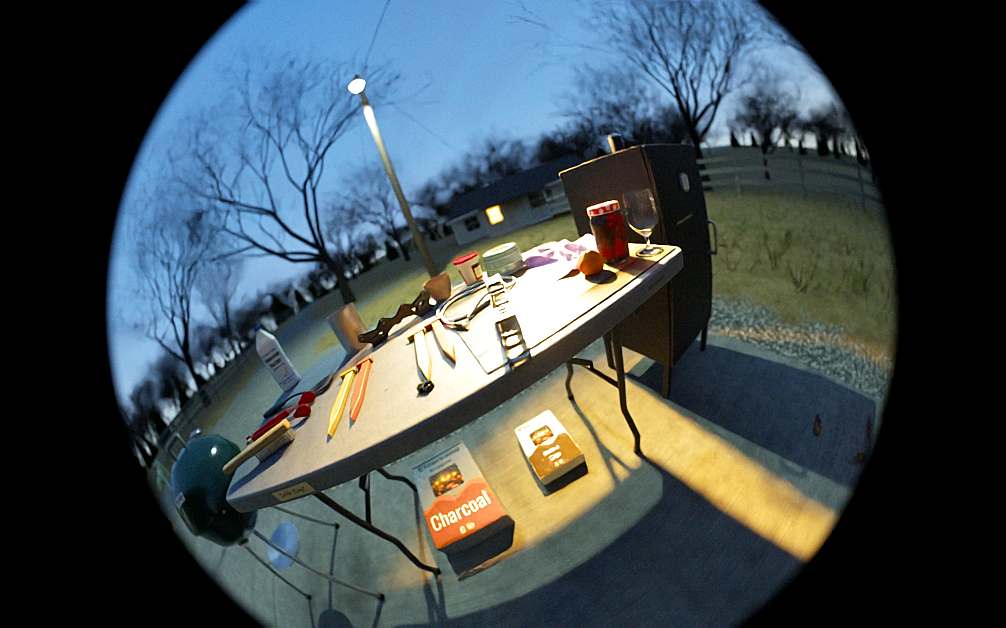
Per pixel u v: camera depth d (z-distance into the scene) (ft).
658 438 2.425
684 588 0.641
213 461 0.730
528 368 1.069
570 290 1.534
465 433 3.856
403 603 1.173
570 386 3.648
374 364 1.656
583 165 2.411
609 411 3.193
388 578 1.522
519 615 1.014
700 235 2.307
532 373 1.085
